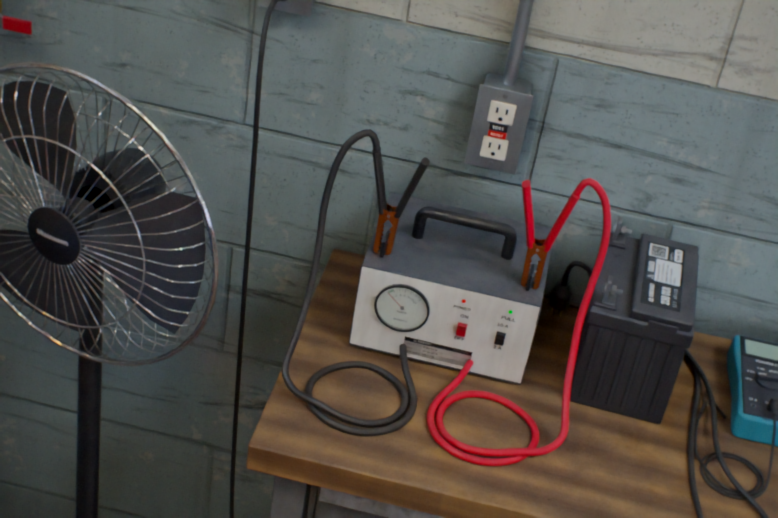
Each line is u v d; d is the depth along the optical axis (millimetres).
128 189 1682
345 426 1619
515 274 1716
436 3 1720
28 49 1878
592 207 1833
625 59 1709
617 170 1795
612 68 1719
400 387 1697
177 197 1594
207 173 1929
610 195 1817
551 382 1761
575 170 1808
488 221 1723
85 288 1657
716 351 1870
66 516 2376
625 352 1668
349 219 1922
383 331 1735
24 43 1874
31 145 1650
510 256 1740
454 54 1752
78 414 1879
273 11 1771
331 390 1685
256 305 2039
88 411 1867
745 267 1835
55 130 1598
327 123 1845
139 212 1629
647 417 1715
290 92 1831
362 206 1906
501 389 1734
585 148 1787
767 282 1840
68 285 1744
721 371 1833
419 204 1825
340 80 1806
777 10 1636
